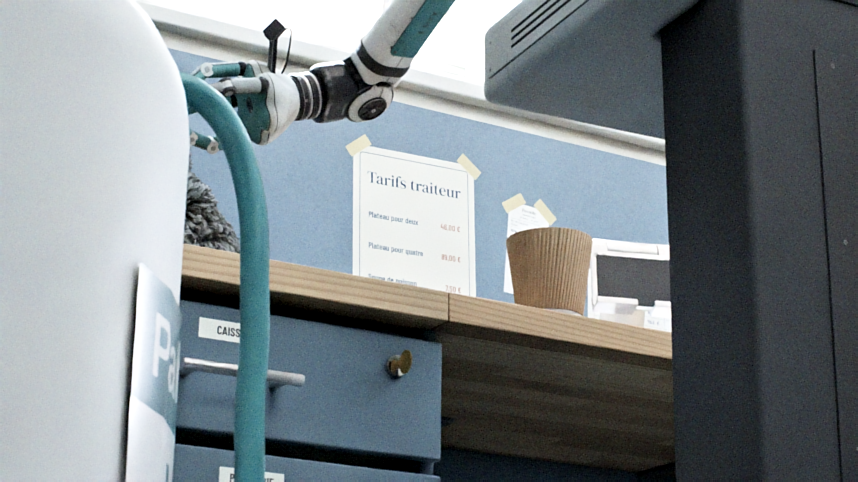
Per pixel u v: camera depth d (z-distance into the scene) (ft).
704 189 4.473
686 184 4.557
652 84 5.122
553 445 7.954
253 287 2.199
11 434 1.304
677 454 4.394
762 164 4.329
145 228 1.512
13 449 1.303
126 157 1.485
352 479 5.701
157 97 1.558
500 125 8.862
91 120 1.443
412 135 8.563
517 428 7.617
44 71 1.404
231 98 7.061
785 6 4.529
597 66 5.006
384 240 8.300
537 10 5.008
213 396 5.531
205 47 8.100
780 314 4.212
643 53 4.916
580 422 7.489
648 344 6.420
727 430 4.207
